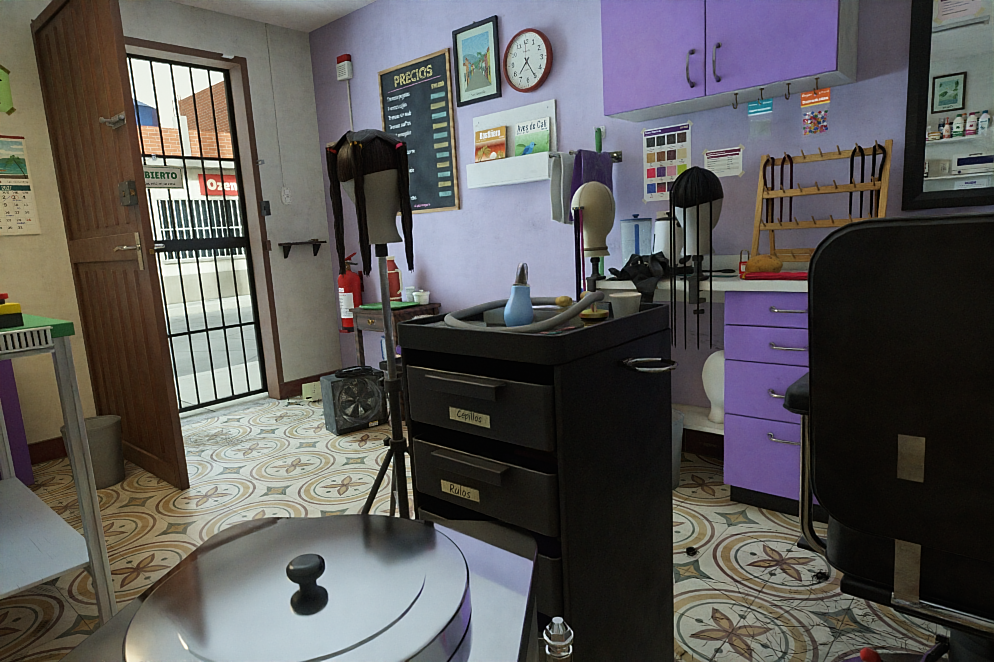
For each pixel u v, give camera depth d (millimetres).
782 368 1952
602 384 984
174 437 2533
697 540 1942
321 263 4190
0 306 1415
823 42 1878
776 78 1980
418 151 3495
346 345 4292
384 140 1491
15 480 2189
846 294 820
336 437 3187
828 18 1859
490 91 3085
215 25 3557
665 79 2220
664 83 2225
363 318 3485
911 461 829
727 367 2070
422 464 1127
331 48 3874
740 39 2032
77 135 2755
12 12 2860
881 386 825
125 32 3214
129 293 2640
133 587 1866
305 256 4095
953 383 771
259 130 3798
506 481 990
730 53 2060
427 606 509
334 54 3864
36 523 1819
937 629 1466
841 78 1986
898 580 888
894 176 2037
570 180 2581
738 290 1982
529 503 964
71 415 1496
